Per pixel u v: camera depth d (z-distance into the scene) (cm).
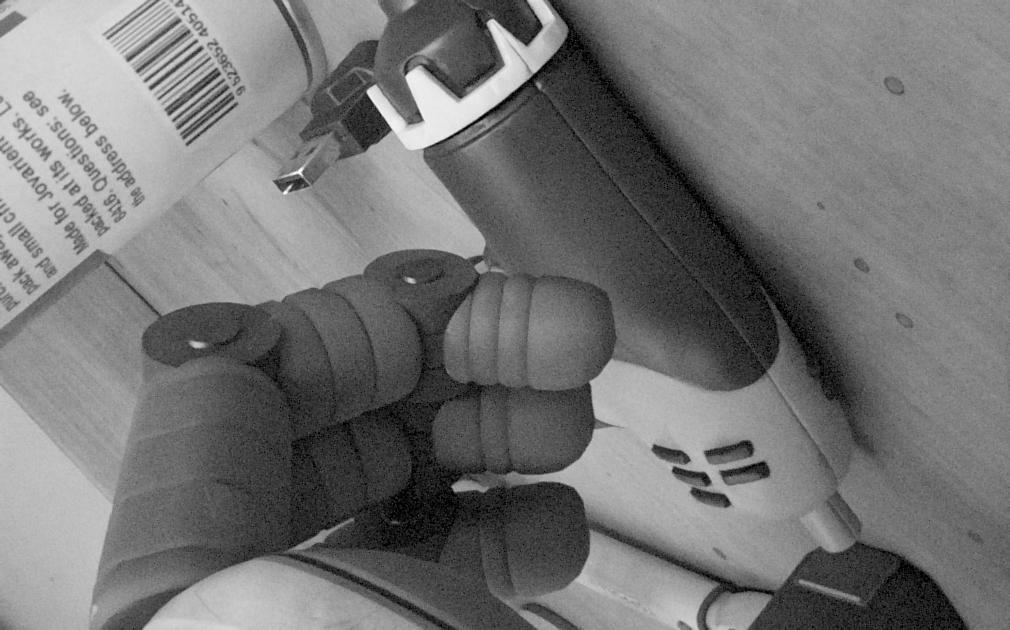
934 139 17.2
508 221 21.0
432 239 33.9
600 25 21.3
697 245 21.1
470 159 20.6
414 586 9.4
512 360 15.4
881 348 21.6
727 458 21.6
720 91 20.1
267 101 30.0
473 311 15.5
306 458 15.8
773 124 19.6
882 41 16.7
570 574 17.0
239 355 13.9
